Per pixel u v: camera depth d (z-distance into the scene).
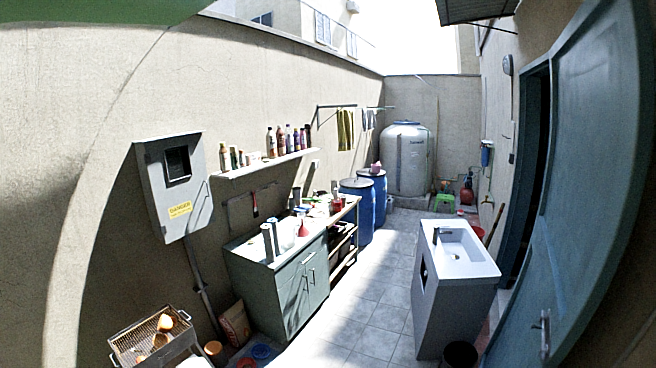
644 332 0.160
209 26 1.332
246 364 1.409
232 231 1.707
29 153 0.548
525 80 1.458
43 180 0.621
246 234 1.822
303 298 1.733
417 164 3.995
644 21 0.118
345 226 2.526
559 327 0.352
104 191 0.917
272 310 1.542
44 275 0.592
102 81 0.830
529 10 0.995
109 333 0.859
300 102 2.353
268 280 1.455
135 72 0.982
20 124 0.491
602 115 0.346
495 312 1.665
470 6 1.314
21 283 0.473
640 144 0.182
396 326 1.756
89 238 0.838
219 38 1.425
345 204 2.285
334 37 8.539
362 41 11.027
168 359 0.862
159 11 0.786
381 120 4.788
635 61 0.159
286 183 2.287
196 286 1.436
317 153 2.731
